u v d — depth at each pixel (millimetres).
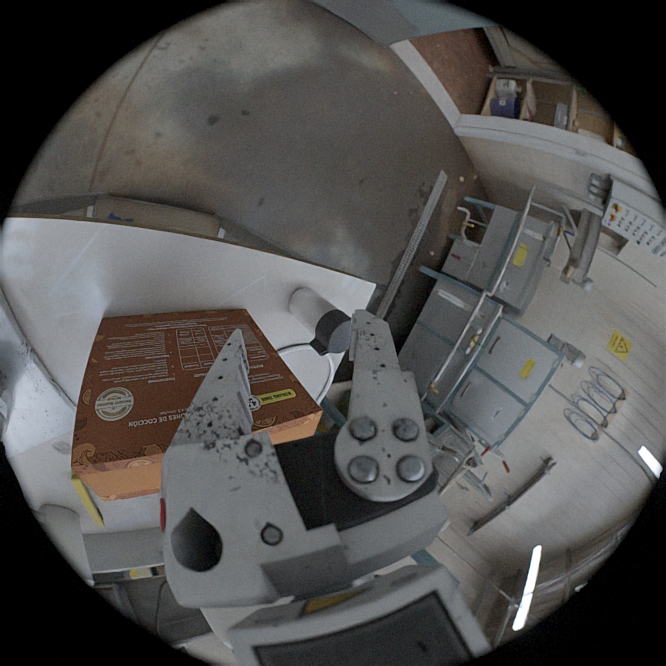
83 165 363
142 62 247
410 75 829
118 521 211
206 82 460
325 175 1024
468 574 2381
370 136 1007
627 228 632
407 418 53
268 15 328
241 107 612
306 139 855
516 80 1006
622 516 1042
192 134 579
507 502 2574
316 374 324
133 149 470
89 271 102
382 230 1460
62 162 289
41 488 97
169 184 646
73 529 116
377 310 1894
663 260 541
